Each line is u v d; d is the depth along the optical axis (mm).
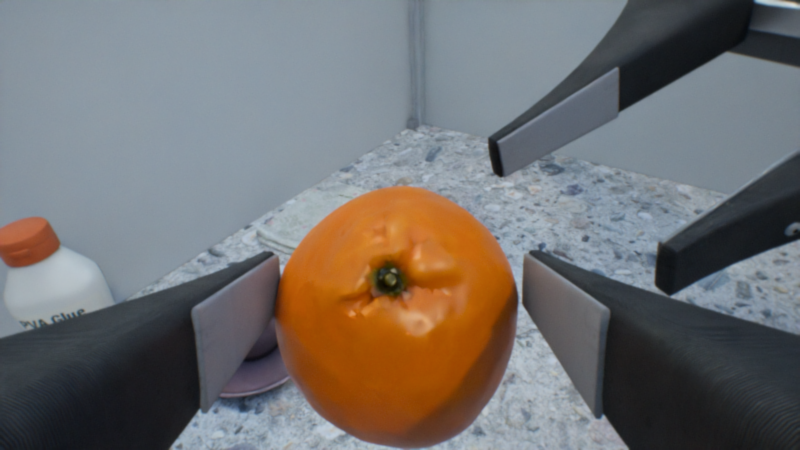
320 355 90
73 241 501
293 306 95
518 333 486
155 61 510
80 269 365
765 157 622
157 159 547
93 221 511
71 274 359
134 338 56
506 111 828
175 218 591
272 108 657
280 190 720
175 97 540
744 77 594
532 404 418
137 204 545
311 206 704
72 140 470
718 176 668
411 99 923
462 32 806
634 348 58
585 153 775
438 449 389
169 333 62
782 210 90
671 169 704
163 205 572
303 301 93
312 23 666
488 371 91
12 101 421
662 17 145
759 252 97
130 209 540
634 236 606
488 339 90
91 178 496
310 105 713
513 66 779
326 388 91
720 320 56
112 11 461
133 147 520
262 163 675
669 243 89
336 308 87
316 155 759
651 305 63
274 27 617
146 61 502
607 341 65
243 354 87
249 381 451
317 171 773
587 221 640
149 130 529
